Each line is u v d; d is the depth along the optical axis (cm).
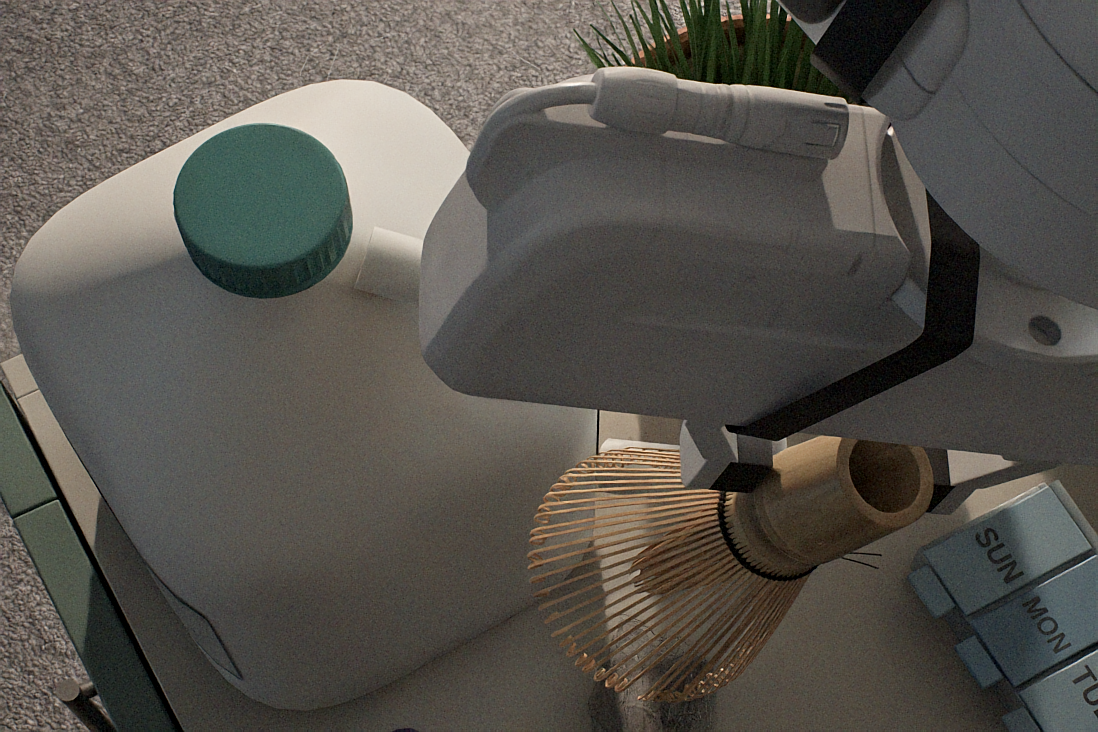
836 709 85.2
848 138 46.0
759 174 45.0
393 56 186.2
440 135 73.5
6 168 182.9
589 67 185.8
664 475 58.1
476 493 71.0
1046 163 39.7
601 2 187.8
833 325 47.6
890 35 40.8
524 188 45.1
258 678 80.1
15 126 184.2
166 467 68.7
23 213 181.6
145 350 68.3
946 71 40.7
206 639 77.6
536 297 45.9
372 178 69.4
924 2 39.9
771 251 44.8
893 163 47.1
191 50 186.4
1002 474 54.6
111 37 186.9
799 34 81.1
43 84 185.4
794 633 86.2
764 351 48.0
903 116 41.9
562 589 86.8
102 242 70.1
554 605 86.6
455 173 72.4
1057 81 38.6
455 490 70.4
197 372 67.4
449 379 48.8
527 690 85.5
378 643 79.4
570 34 186.8
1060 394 49.7
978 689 85.5
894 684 85.5
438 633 82.3
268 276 63.6
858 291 46.0
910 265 45.3
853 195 45.3
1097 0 37.5
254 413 67.3
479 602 81.5
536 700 85.4
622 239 44.3
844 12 41.1
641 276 45.4
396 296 66.0
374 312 67.2
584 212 44.0
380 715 85.2
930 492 54.1
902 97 41.6
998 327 45.7
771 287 45.8
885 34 40.8
